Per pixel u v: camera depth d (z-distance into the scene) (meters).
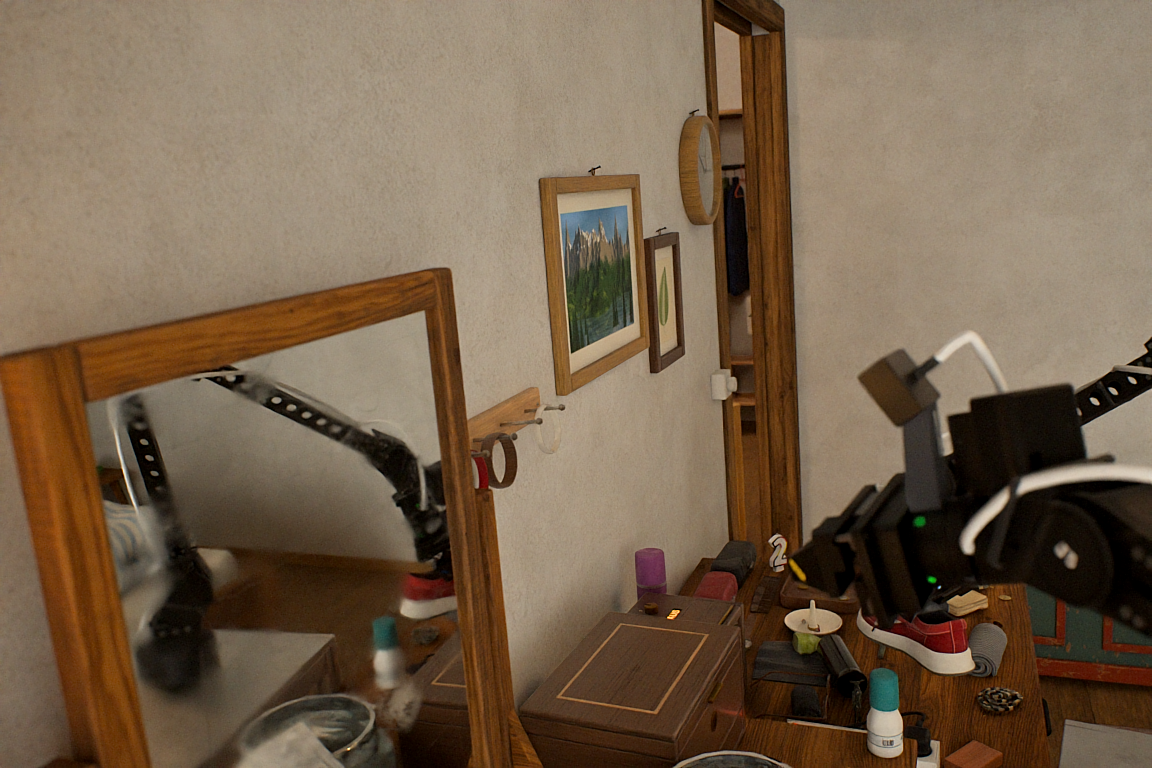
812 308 3.370
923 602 0.623
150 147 0.725
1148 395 3.044
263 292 0.842
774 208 3.302
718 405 2.394
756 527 4.460
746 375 6.386
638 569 1.630
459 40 1.168
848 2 3.122
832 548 0.616
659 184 1.933
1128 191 2.947
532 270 1.365
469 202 1.192
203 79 0.775
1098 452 3.132
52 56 0.647
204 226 0.776
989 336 3.178
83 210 0.670
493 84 1.252
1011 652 1.639
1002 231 3.098
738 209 5.914
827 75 3.191
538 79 1.385
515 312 1.313
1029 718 1.442
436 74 1.117
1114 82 2.901
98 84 0.682
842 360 3.370
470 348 1.194
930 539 0.609
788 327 3.356
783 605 1.876
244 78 0.820
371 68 0.995
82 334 0.669
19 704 0.624
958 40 3.029
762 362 3.416
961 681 1.560
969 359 3.216
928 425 0.611
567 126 1.485
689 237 2.143
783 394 3.413
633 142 1.781
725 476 2.464
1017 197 3.062
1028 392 0.565
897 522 0.607
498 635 0.997
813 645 1.667
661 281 1.914
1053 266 3.065
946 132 3.097
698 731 1.099
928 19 3.047
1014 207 3.071
